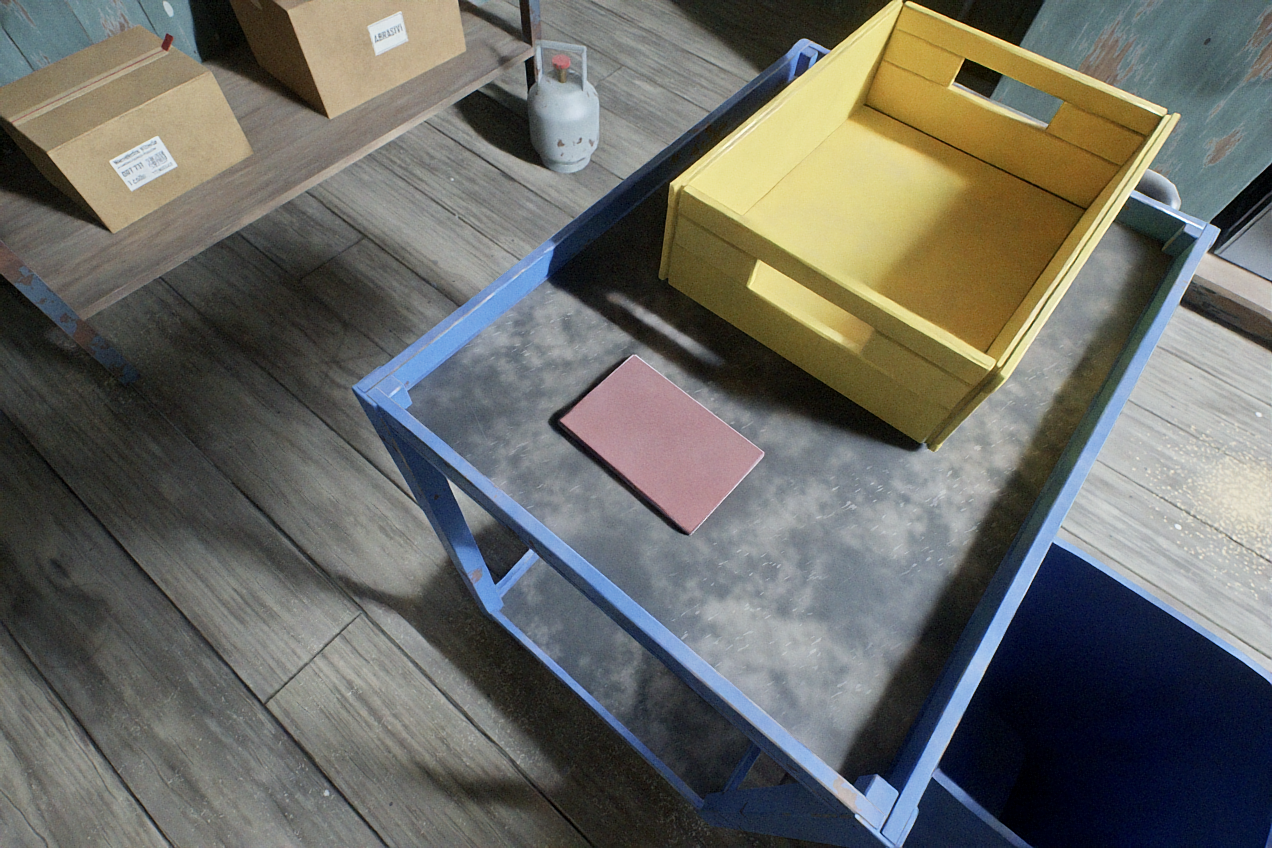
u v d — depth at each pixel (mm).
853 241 677
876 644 479
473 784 1138
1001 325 629
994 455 564
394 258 1753
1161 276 681
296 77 1641
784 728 421
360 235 1777
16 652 1211
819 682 463
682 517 512
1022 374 609
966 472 554
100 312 1605
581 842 1103
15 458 1403
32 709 1165
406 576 1314
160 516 1354
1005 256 676
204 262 1701
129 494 1374
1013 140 716
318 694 1198
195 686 1197
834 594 496
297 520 1363
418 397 566
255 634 1246
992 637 456
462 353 592
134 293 1639
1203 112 1456
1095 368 617
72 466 1400
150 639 1233
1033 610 989
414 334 1619
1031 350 624
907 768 419
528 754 1165
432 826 1105
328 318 1630
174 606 1274
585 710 1205
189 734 1158
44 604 1256
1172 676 897
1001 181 734
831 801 418
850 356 540
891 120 782
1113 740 1017
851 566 507
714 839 1115
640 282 645
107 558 1306
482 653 1246
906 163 743
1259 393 1649
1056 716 1114
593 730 1189
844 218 694
